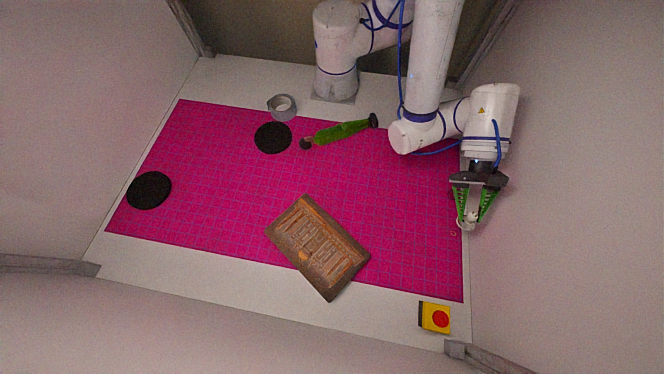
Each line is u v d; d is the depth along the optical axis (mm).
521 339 481
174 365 271
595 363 344
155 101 903
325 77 888
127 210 797
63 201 666
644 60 347
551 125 498
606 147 380
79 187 700
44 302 396
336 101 963
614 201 355
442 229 761
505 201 603
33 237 615
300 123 933
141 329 363
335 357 417
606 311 341
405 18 707
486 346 582
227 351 344
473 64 886
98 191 754
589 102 422
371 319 664
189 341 353
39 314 340
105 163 761
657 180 309
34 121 580
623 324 319
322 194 813
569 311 394
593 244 374
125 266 727
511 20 716
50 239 651
